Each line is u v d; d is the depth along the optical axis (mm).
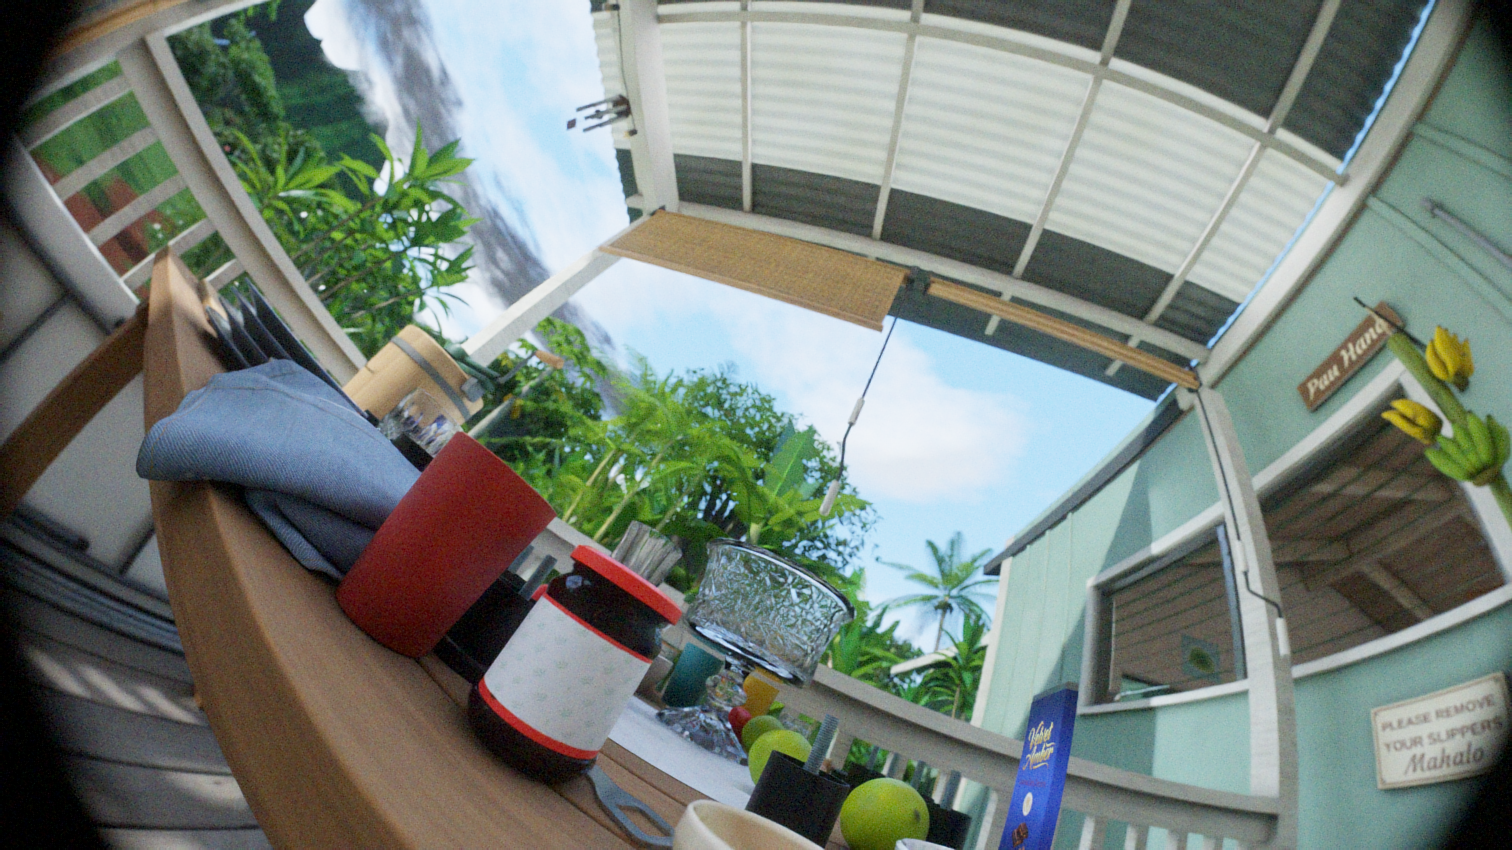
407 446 300
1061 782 186
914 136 1637
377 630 141
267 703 66
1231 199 1158
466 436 196
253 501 130
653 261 1639
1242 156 1063
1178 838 479
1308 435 923
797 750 311
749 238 1802
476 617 211
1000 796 610
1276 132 935
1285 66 776
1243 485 1048
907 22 1222
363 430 239
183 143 404
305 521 150
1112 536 1988
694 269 1590
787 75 1641
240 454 123
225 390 158
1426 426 372
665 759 271
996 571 3608
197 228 496
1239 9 751
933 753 677
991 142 1516
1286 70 784
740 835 127
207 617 76
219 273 574
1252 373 1278
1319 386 896
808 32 1473
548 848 89
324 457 172
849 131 1726
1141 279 1608
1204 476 1425
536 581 250
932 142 1620
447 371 806
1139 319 1730
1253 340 1302
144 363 256
